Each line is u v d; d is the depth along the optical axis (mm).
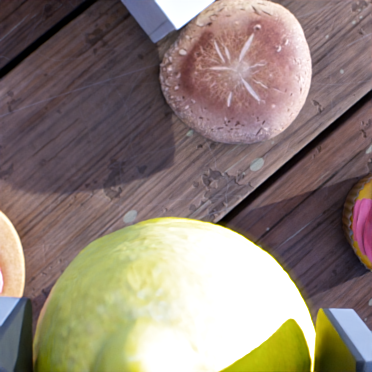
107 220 411
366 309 475
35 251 397
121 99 406
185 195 426
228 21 398
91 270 154
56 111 394
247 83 401
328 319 157
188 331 144
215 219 434
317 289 462
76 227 405
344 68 453
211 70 397
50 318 155
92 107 401
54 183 397
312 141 467
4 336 127
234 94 401
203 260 157
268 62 401
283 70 405
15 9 378
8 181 388
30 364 154
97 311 145
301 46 412
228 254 163
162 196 421
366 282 473
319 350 165
